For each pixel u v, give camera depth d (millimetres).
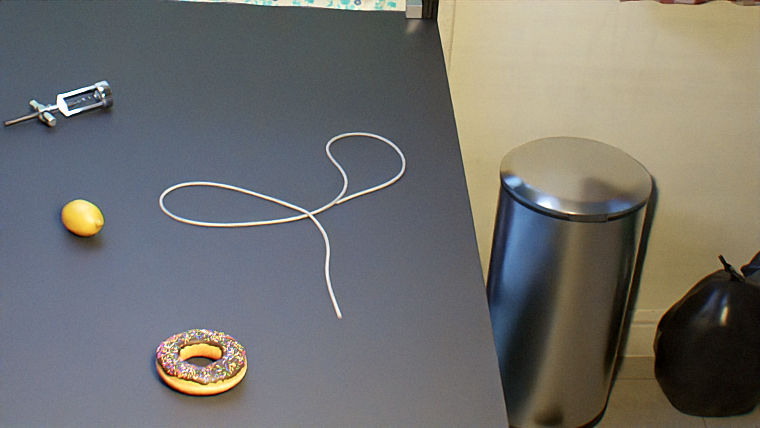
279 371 1490
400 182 1921
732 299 2604
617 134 2708
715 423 2685
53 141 1956
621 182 2481
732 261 2839
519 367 2574
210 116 2072
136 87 2147
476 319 1613
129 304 1589
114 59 2239
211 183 1874
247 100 2133
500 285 2564
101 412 1390
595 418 2661
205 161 1938
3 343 1486
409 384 1484
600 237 2436
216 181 1887
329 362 1513
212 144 1988
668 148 2724
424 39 2406
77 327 1533
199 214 1800
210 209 1814
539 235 2455
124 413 1393
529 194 2453
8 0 2443
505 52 2632
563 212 2414
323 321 1590
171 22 2401
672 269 2841
